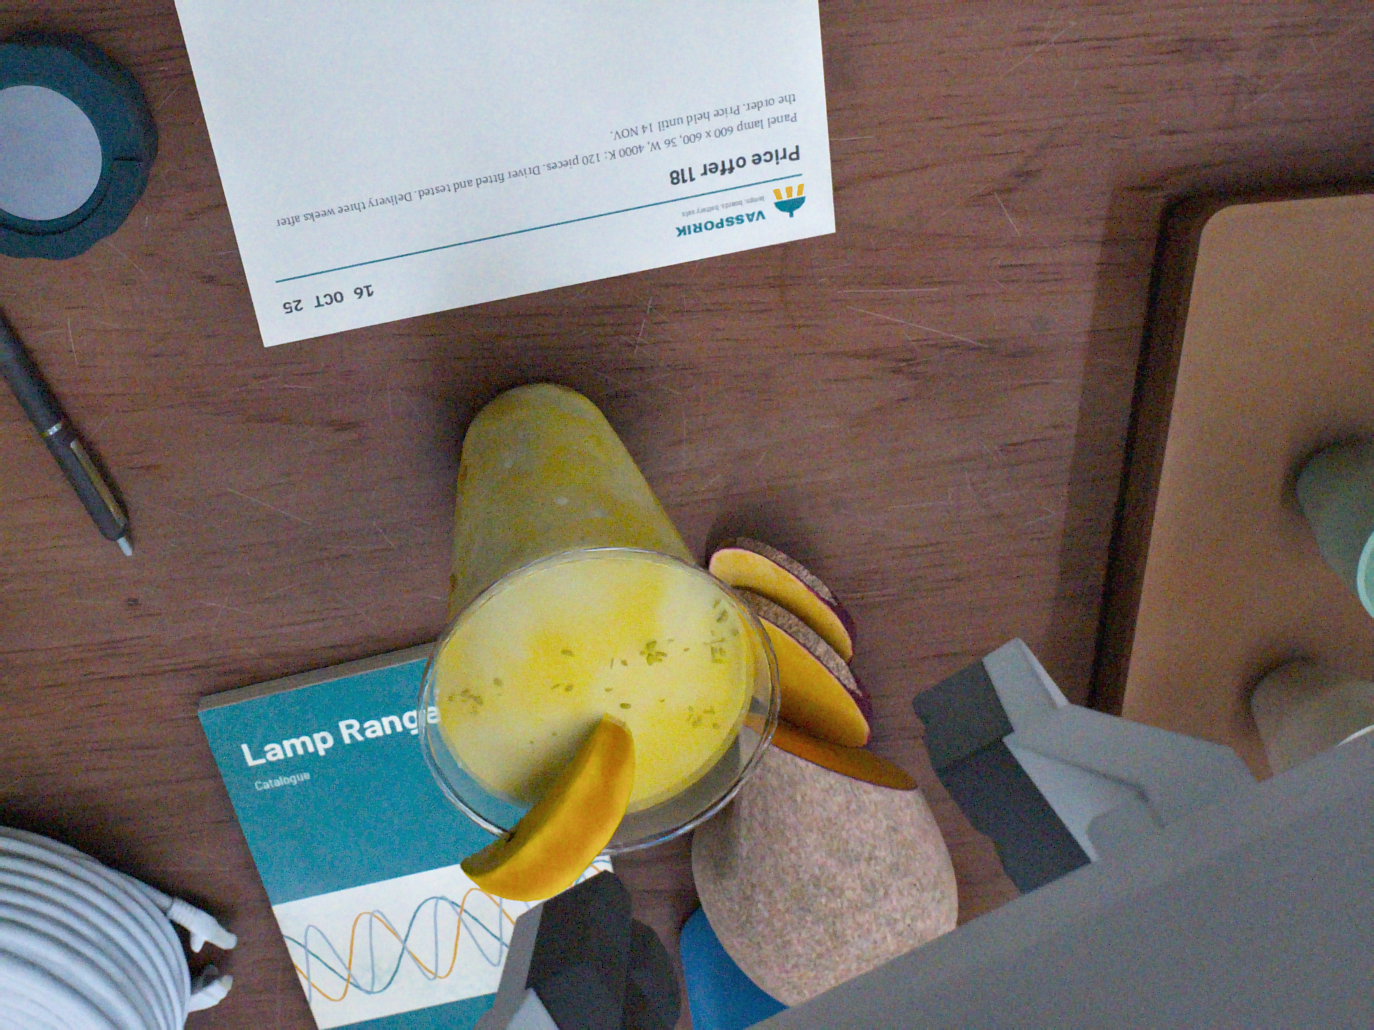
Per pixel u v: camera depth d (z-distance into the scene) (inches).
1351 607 15.82
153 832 16.88
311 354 14.36
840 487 15.18
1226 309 14.26
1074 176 13.80
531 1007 4.70
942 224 13.97
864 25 13.13
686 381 14.60
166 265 13.92
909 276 14.19
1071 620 15.98
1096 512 15.40
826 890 13.24
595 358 14.47
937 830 13.53
